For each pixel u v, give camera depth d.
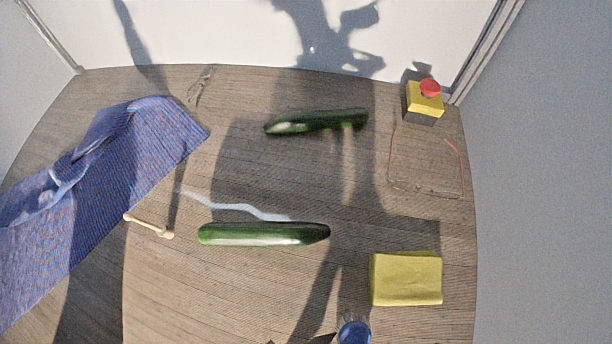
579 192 0.135
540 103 0.200
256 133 0.419
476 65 0.342
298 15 0.381
